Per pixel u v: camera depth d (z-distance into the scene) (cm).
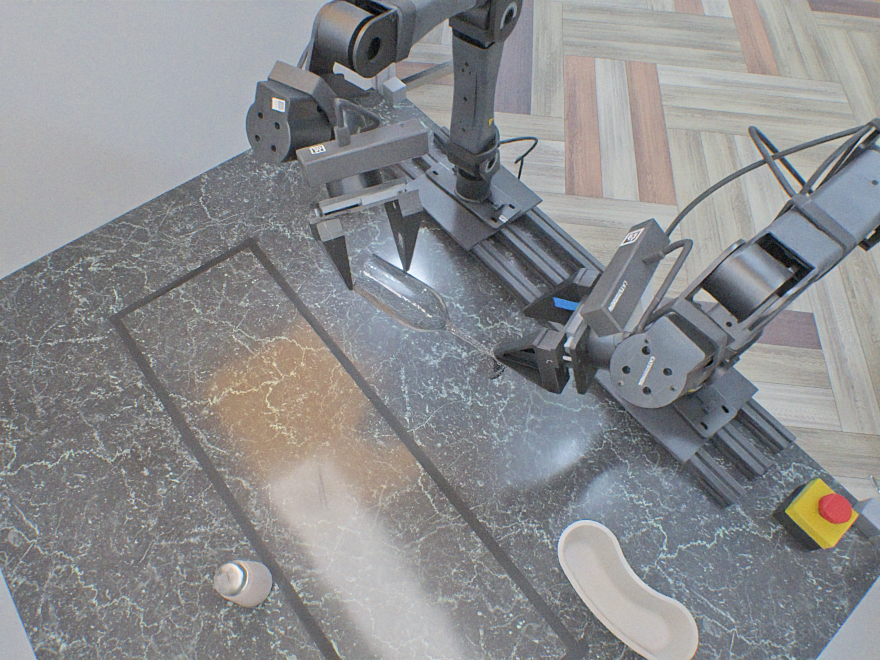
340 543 78.6
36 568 76.3
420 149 53.8
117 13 81.4
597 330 45.9
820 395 185.5
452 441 86.0
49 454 84.2
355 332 95.0
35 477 82.4
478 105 82.0
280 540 78.7
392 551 78.2
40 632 72.5
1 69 76.7
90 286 98.9
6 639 68.0
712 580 76.6
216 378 90.6
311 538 78.9
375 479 83.0
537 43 274.9
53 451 84.4
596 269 98.7
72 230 102.2
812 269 46.8
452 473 83.6
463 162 93.0
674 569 77.3
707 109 253.3
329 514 80.5
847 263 212.2
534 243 104.4
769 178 233.0
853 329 198.0
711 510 81.2
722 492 79.6
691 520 80.5
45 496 81.1
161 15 85.6
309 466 83.9
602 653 72.2
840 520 73.0
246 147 114.7
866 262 212.5
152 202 108.4
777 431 84.5
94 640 72.2
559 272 97.7
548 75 263.1
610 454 85.2
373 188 59.1
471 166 92.5
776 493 82.4
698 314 43.3
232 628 73.2
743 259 45.2
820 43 279.6
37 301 97.3
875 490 170.1
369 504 81.3
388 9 56.7
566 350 52.5
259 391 89.6
